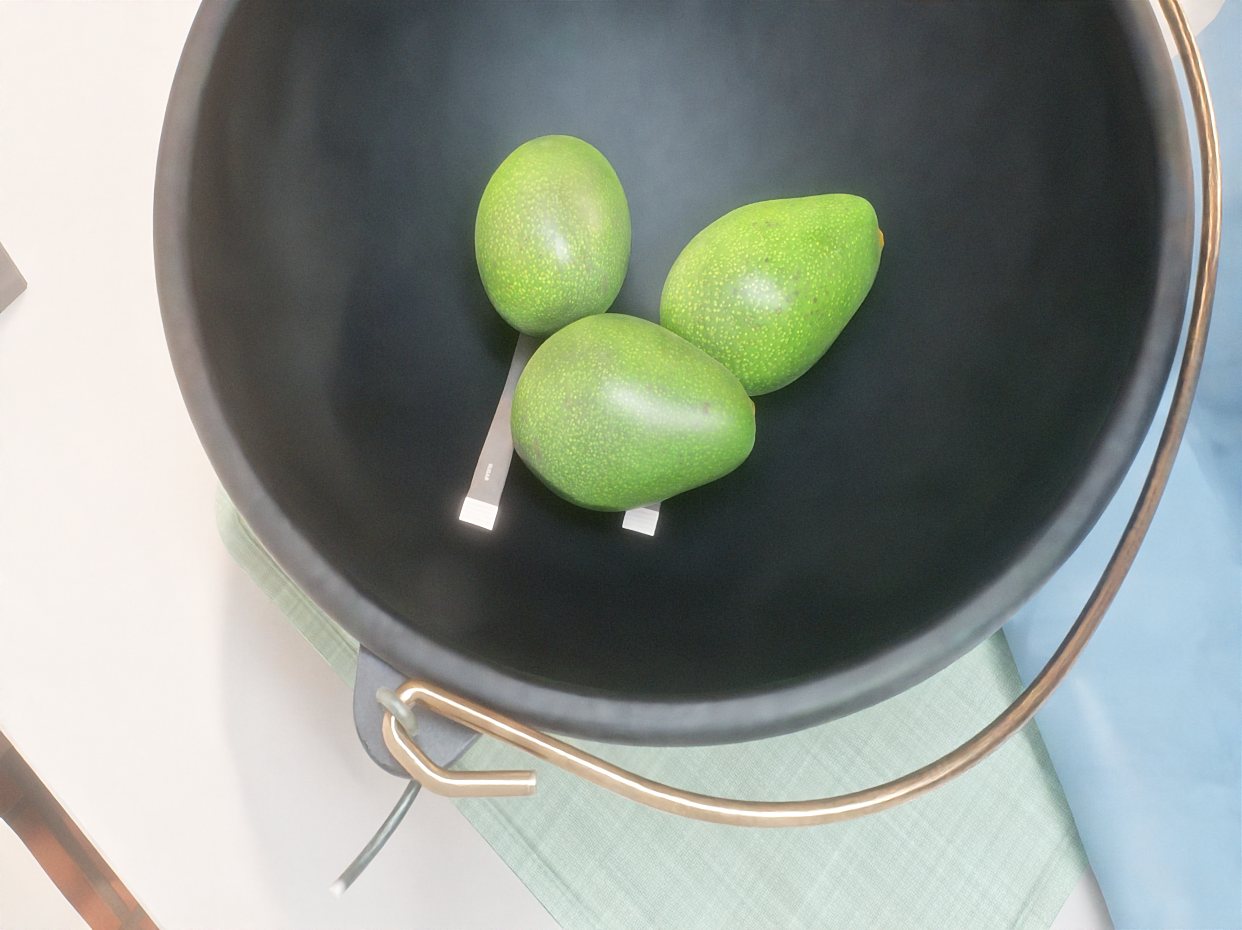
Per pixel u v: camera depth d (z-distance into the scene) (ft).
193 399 1.276
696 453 1.498
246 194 1.503
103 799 1.598
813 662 1.376
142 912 4.179
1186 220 1.315
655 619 1.523
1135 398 1.245
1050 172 1.541
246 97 1.508
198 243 1.383
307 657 1.654
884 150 1.717
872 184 1.725
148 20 2.036
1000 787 1.562
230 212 1.469
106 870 4.230
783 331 1.565
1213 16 1.977
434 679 1.169
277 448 1.393
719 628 1.500
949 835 1.543
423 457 1.596
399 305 1.668
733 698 1.150
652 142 1.808
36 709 1.641
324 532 1.358
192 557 1.709
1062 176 1.524
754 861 1.538
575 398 1.487
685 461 1.500
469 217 1.747
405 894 1.544
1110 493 1.217
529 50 1.768
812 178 1.764
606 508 1.544
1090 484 1.215
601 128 1.803
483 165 1.760
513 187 1.548
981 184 1.625
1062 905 1.512
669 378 1.492
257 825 1.580
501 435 1.602
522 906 1.535
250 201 1.508
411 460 1.582
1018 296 1.551
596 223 1.548
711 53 1.789
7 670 1.661
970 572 1.349
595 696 1.155
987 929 1.504
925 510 1.508
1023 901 1.514
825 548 1.556
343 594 1.196
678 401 1.488
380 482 1.526
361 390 1.582
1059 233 1.516
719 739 1.146
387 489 1.527
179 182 1.370
